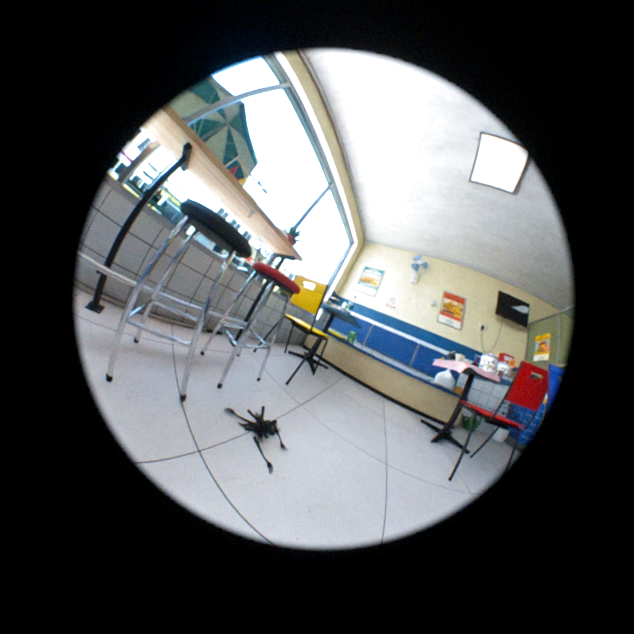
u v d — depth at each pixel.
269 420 0.453
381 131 0.884
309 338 2.142
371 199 1.904
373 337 2.121
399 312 2.148
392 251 2.639
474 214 1.087
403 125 0.715
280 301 1.511
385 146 1.036
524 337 0.953
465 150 0.576
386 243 2.701
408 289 2.222
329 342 1.986
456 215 1.288
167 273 0.357
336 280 2.560
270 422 0.444
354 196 1.969
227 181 0.450
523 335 0.974
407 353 1.807
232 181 0.455
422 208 1.549
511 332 1.123
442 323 1.760
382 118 0.737
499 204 0.736
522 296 1.134
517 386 0.264
